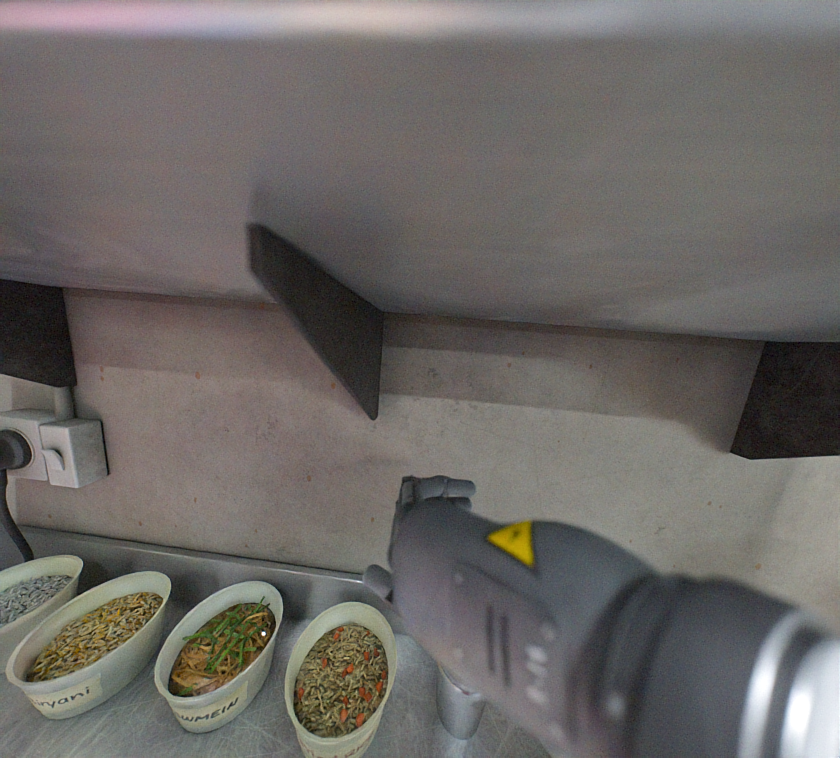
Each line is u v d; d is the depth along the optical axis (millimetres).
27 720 252
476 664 82
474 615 84
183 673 260
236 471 345
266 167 51
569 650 66
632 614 56
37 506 383
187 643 287
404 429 316
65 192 69
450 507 114
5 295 276
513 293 145
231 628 294
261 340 311
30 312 294
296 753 246
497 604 79
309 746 225
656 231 63
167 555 361
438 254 92
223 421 334
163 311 314
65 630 293
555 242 74
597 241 72
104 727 252
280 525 354
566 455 305
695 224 59
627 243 71
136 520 372
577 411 295
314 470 335
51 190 68
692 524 307
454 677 245
